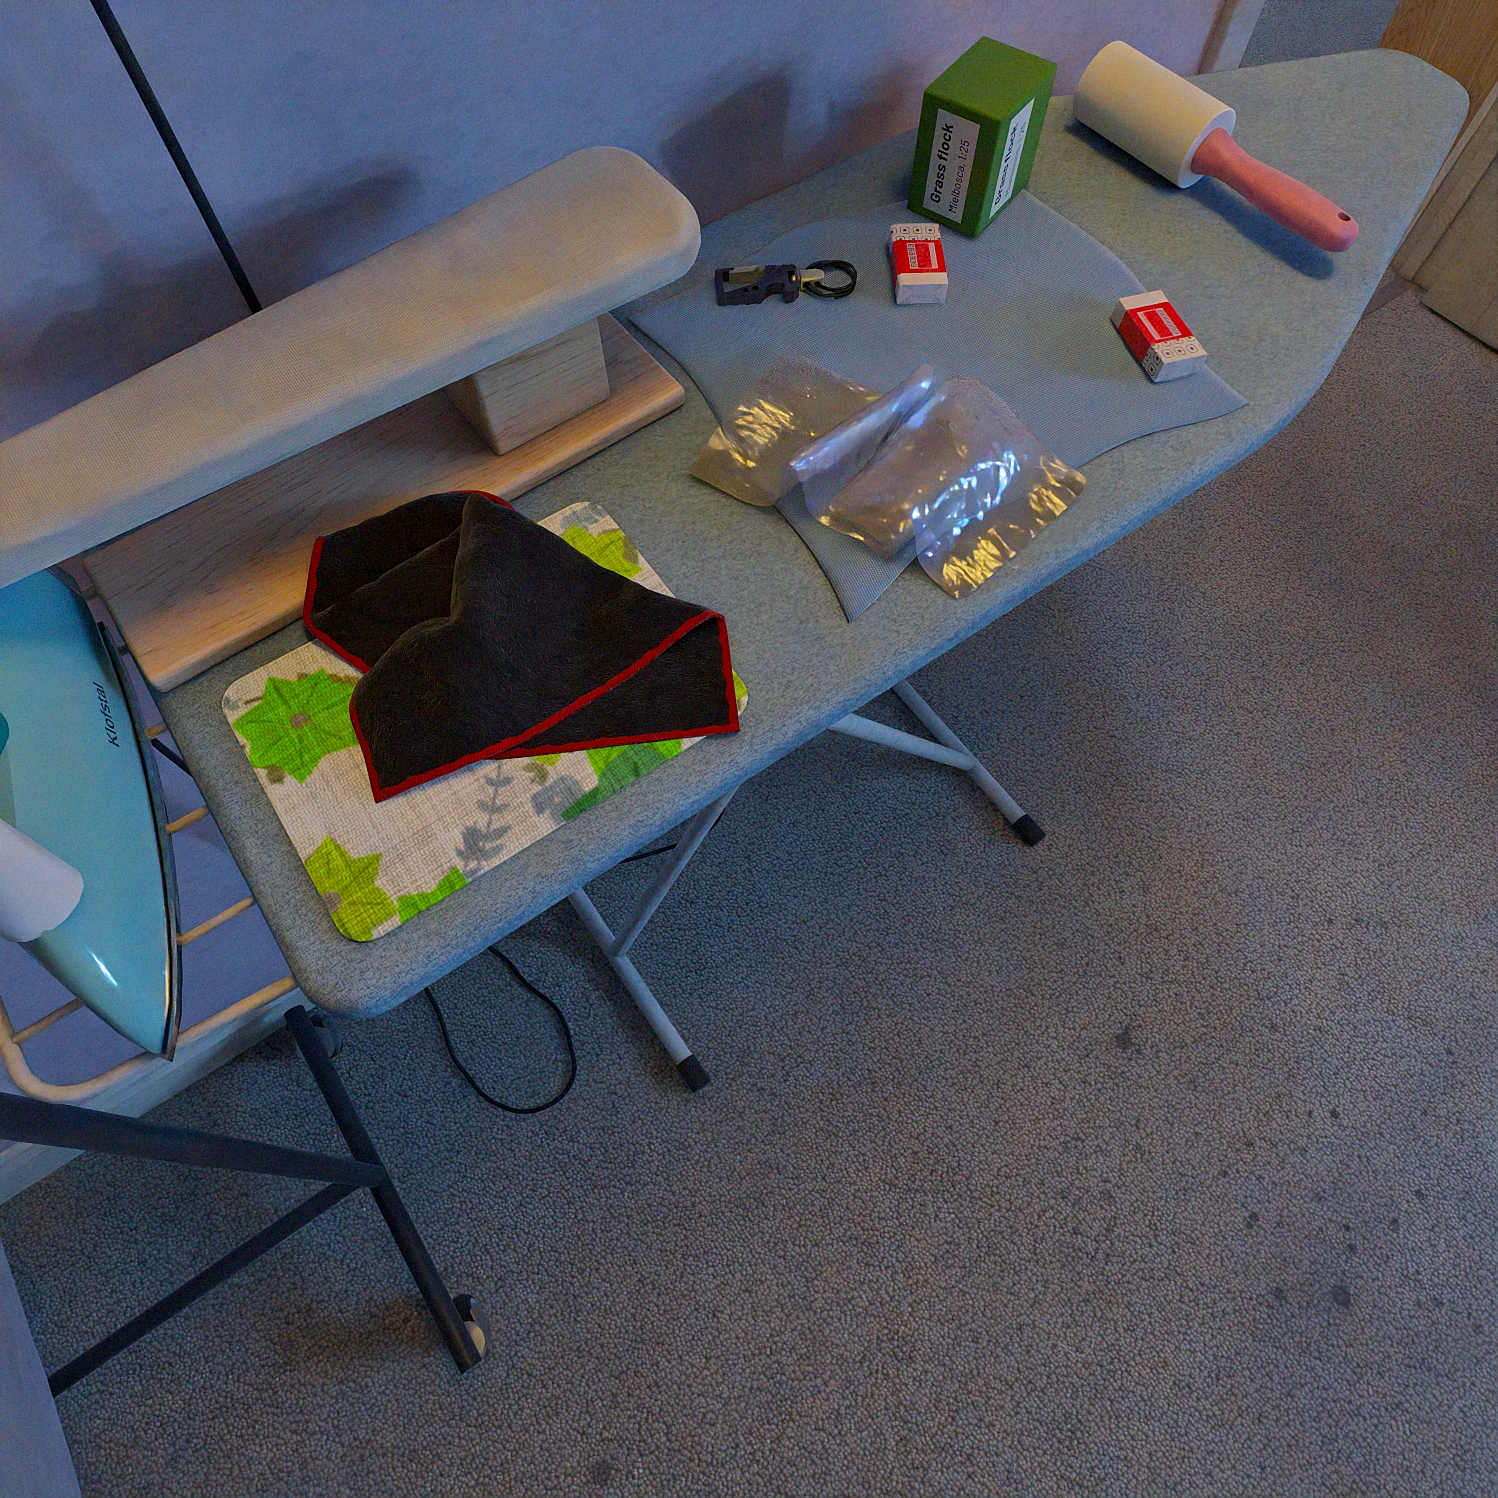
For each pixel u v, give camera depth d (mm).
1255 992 1332
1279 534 1668
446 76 561
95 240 519
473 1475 1098
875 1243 1199
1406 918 1377
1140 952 1356
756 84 684
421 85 556
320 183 564
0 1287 687
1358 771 1476
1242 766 1479
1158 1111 1266
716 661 529
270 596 535
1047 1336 1157
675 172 698
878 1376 1139
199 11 473
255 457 469
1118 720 1513
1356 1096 1274
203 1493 1091
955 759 1357
